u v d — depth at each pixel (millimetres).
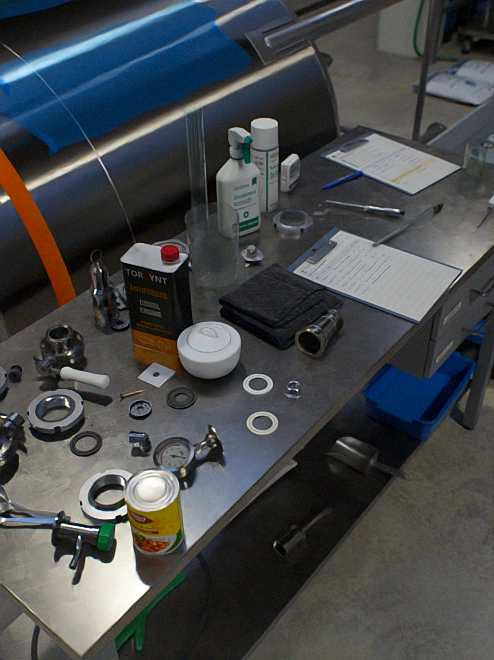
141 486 1001
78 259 1676
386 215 1752
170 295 1272
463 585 1977
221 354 1266
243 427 1219
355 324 1428
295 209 1780
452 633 1872
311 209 1779
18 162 1587
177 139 1866
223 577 1783
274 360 1349
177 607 1723
